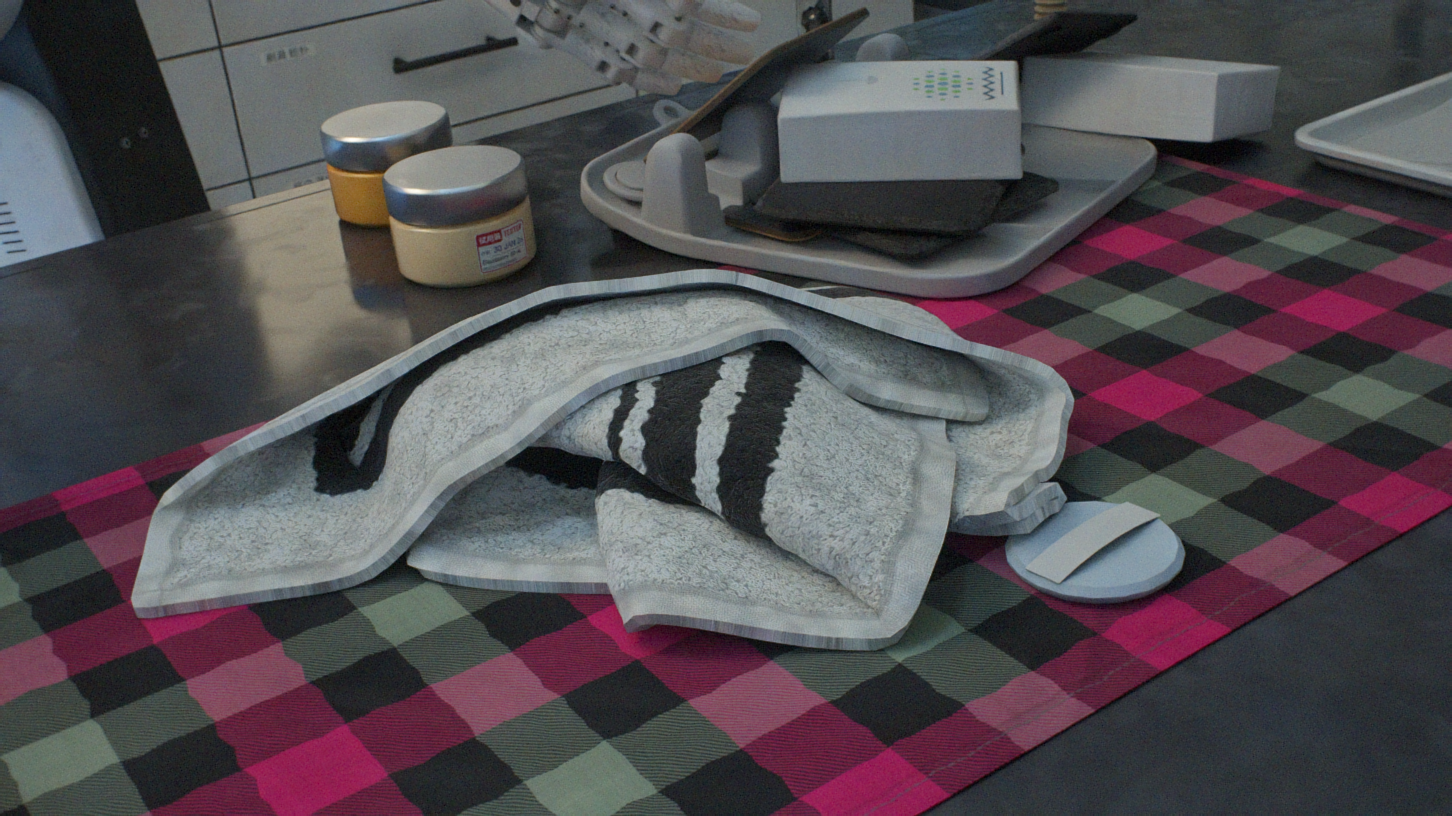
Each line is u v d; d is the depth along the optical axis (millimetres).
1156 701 416
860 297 582
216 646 471
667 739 417
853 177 709
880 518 458
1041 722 411
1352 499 494
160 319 701
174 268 756
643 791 400
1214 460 521
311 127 1992
